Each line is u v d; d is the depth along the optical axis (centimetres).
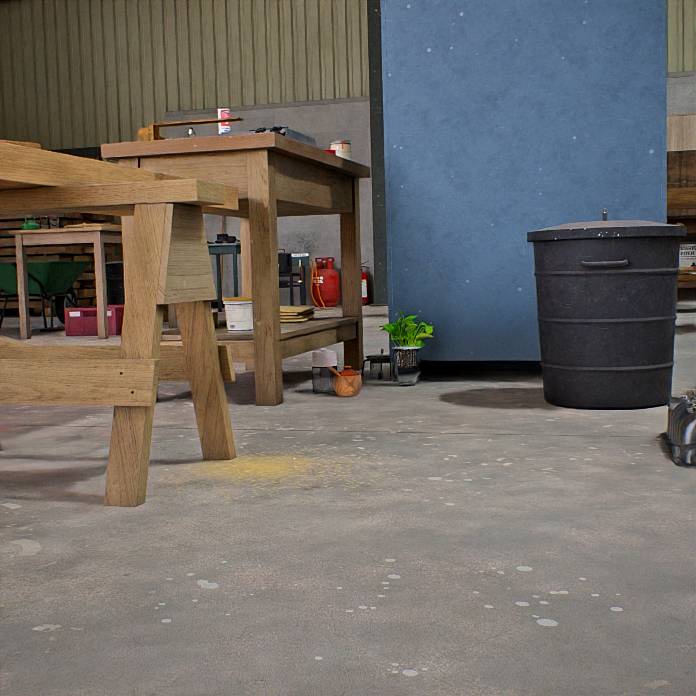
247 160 309.2
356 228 410.2
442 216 360.6
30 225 679.3
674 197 581.0
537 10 345.4
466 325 361.5
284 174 326.4
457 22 353.3
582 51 342.4
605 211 293.6
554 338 292.3
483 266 358.0
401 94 361.0
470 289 360.0
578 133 345.1
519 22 347.4
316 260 1106.4
